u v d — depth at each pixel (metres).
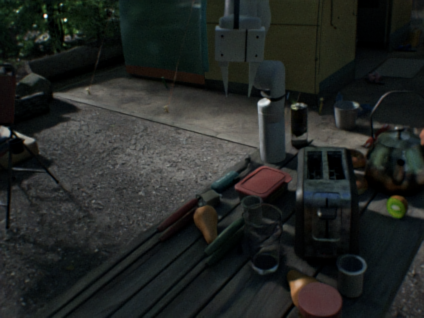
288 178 1.228
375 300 0.859
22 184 3.219
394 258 0.960
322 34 3.703
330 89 4.062
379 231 1.050
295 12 3.792
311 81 3.862
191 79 4.857
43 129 4.263
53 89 5.632
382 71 4.598
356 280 0.847
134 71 5.546
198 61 4.678
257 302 0.892
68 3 8.164
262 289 0.923
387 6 5.199
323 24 3.687
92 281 0.947
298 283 0.840
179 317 0.881
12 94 2.660
